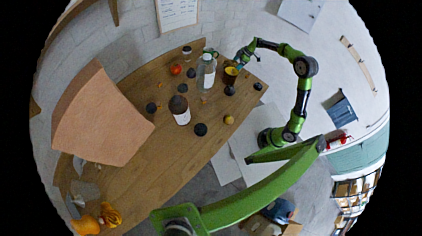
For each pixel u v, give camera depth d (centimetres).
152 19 35.2
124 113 26.0
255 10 75.1
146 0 24.0
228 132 48.0
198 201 98.5
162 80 58.6
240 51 51.5
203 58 40.5
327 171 115.4
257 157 37.4
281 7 48.2
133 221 23.9
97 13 11.5
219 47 98.4
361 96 31.4
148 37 42.0
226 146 130.7
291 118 35.6
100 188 26.8
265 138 57.0
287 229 50.9
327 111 78.8
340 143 69.3
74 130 11.5
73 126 11.0
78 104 11.3
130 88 53.9
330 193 89.8
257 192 9.8
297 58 22.9
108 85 17.5
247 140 60.4
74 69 18.0
